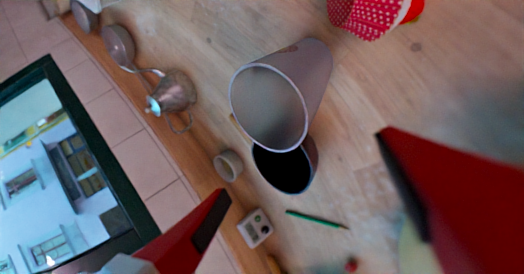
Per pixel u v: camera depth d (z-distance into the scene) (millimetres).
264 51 204
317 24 105
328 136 147
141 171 593
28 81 888
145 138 629
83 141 713
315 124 165
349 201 121
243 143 356
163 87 461
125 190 582
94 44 798
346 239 124
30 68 866
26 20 1057
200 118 484
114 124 670
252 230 357
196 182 515
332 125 136
